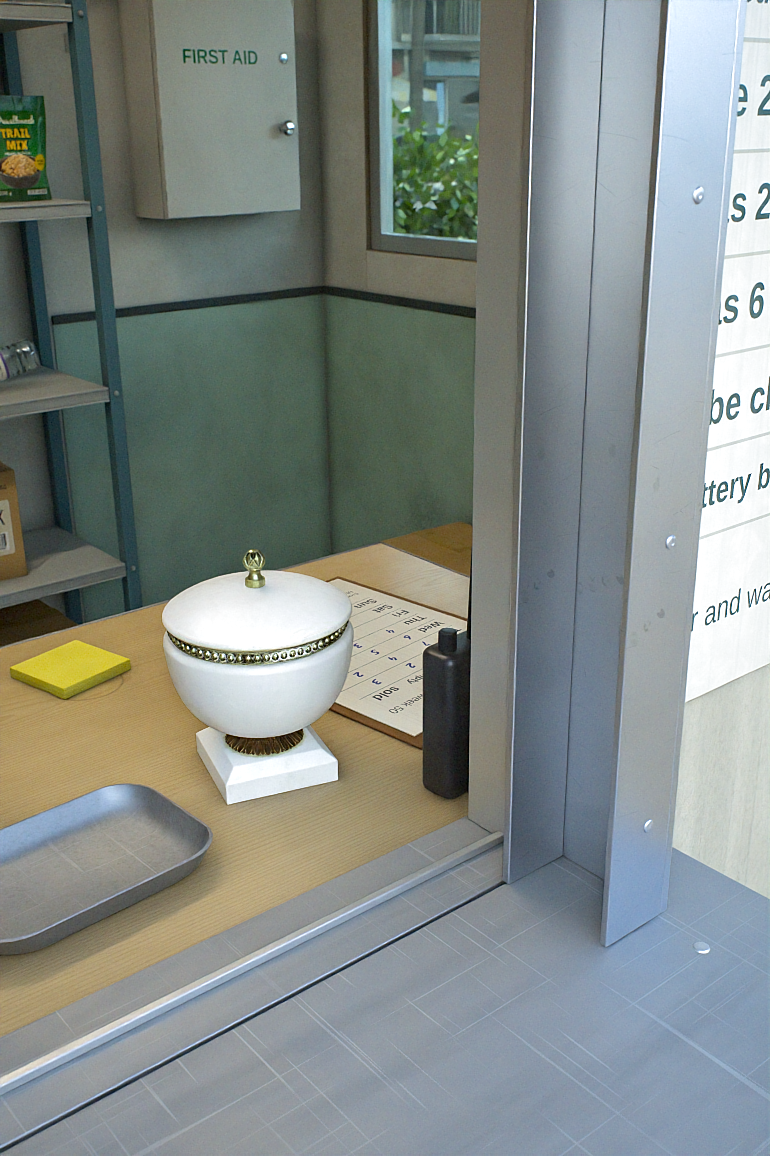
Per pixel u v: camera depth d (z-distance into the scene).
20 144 2.271
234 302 2.949
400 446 3.019
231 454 3.072
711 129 0.544
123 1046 0.616
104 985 0.690
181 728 0.982
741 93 0.677
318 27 2.884
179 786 0.896
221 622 0.826
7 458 2.698
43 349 2.645
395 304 2.894
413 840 0.825
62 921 0.711
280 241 2.993
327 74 2.900
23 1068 0.594
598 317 0.639
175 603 0.868
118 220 2.708
